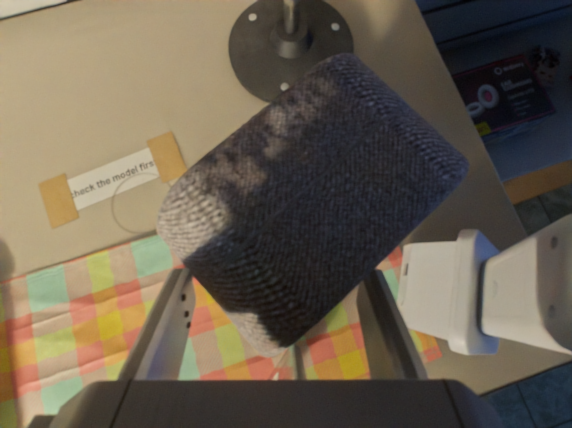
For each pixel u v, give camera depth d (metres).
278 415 0.080
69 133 0.323
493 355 0.285
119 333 0.284
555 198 1.211
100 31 0.347
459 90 0.589
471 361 0.284
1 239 0.301
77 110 0.328
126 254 0.298
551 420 1.058
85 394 0.083
